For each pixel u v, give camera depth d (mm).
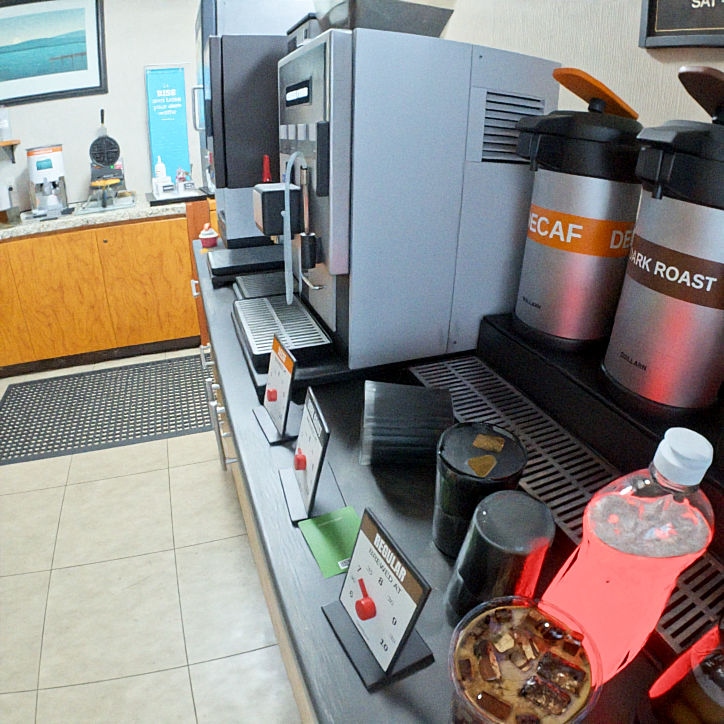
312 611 395
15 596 1239
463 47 561
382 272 680
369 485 549
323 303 819
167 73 2624
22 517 1550
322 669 343
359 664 343
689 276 417
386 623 332
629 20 578
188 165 2957
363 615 341
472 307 769
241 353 848
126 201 2668
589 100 559
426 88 573
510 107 633
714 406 482
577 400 579
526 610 278
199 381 2508
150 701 1017
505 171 674
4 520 1522
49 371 2580
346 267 658
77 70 2450
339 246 640
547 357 635
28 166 2404
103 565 1406
